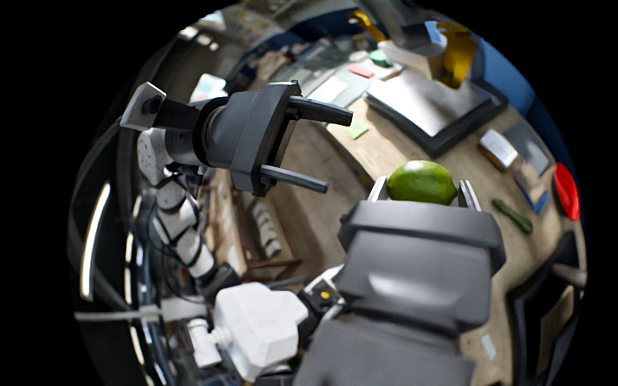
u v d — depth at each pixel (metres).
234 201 1.544
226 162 0.108
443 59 0.099
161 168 0.119
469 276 0.051
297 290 1.703
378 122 0.457
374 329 0.055
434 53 0.094
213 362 0.239
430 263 0.064
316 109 0.103
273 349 0.308
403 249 0.074
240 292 0.387
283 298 0.481
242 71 3.074
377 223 0.087
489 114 0.176
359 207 0.101
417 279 0.063
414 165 0.111
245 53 2.250
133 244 4.801
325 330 0.059
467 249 0.058
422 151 0.385
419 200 0.113
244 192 2.367
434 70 0.145
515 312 0.182
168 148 0.093
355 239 0.091
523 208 0.199
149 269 9.437
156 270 10.342
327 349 0.050
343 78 0.520
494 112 0.162
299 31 0.471
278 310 0.411
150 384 1.627
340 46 0.442
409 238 0.076
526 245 0.200
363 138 0.499
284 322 0.384
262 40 0.921
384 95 0.351
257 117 0.093
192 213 0.305
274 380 0.260
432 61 0.119
